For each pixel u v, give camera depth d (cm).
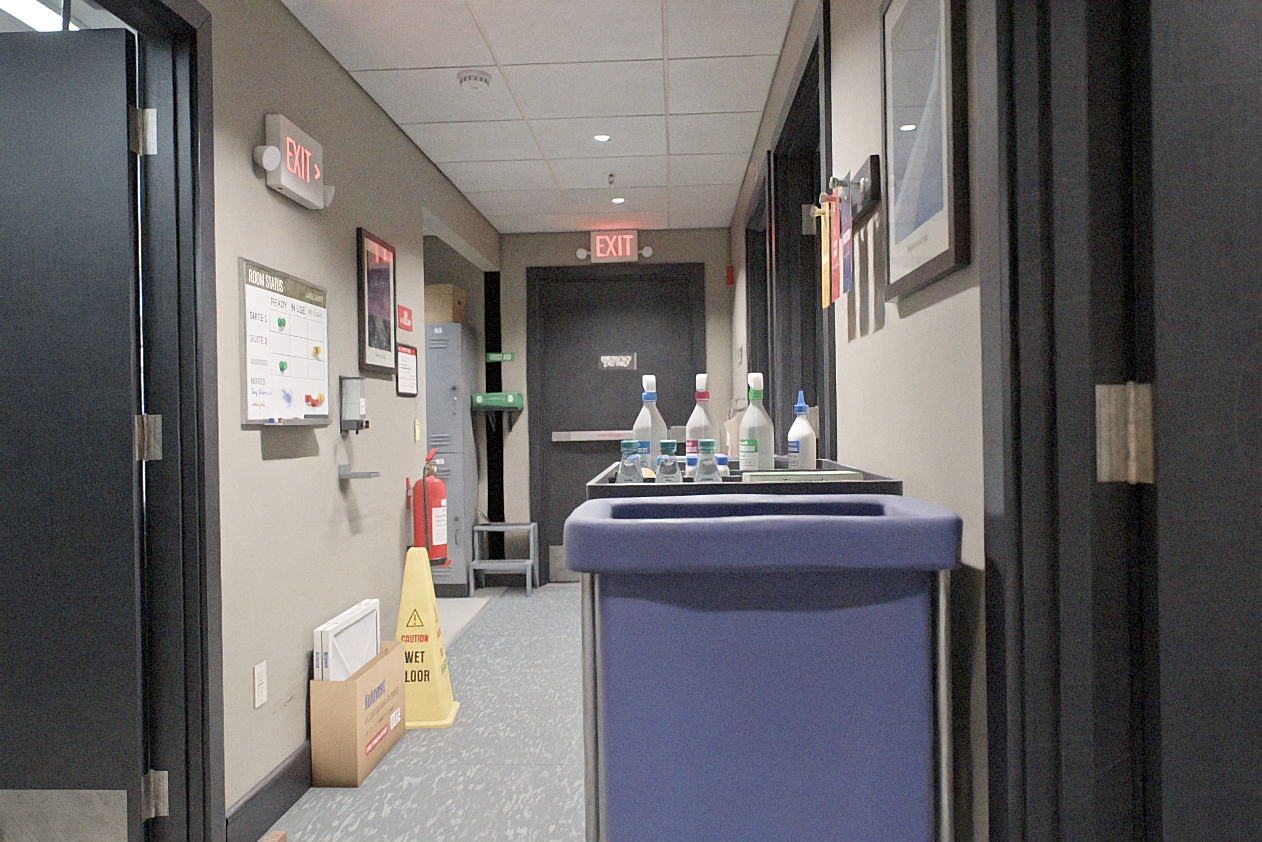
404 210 409.9
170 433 226.9
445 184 485.5
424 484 397.8
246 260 253.8
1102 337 106.9
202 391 228.7
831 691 117.2
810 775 118.1
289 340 282.0
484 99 370.3
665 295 638.6
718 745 119.2
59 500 224.2
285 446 280.4
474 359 631.9
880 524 112.0
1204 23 100.9
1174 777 101.4
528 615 541.8
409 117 390.6
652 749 117.9
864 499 143.1
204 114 231.4
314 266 305.6
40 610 224.5
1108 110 106.8
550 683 401.3
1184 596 101.3
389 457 382.4
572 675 413.3
